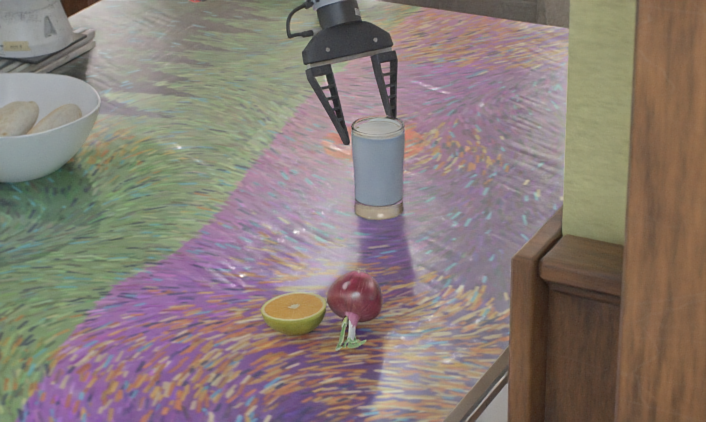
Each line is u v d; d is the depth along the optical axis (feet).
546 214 7.898
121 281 7.387
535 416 5.227
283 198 8.097
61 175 8.371
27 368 6.752
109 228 7.845
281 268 7.470
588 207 5.069
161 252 7.624
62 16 9.603
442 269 7.437
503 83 9.340
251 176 8.323
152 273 7.448
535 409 5.215
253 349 6.858
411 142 8.653
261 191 8.170
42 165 8.216
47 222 7.911
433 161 8.443
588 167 5.019
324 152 8.561
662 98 3.680
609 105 4.912
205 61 9.712
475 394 6.620
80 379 6.673
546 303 5.124
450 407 6.452
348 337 6.884
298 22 10.262
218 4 10.579
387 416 6.404
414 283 7.328
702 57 3.600
